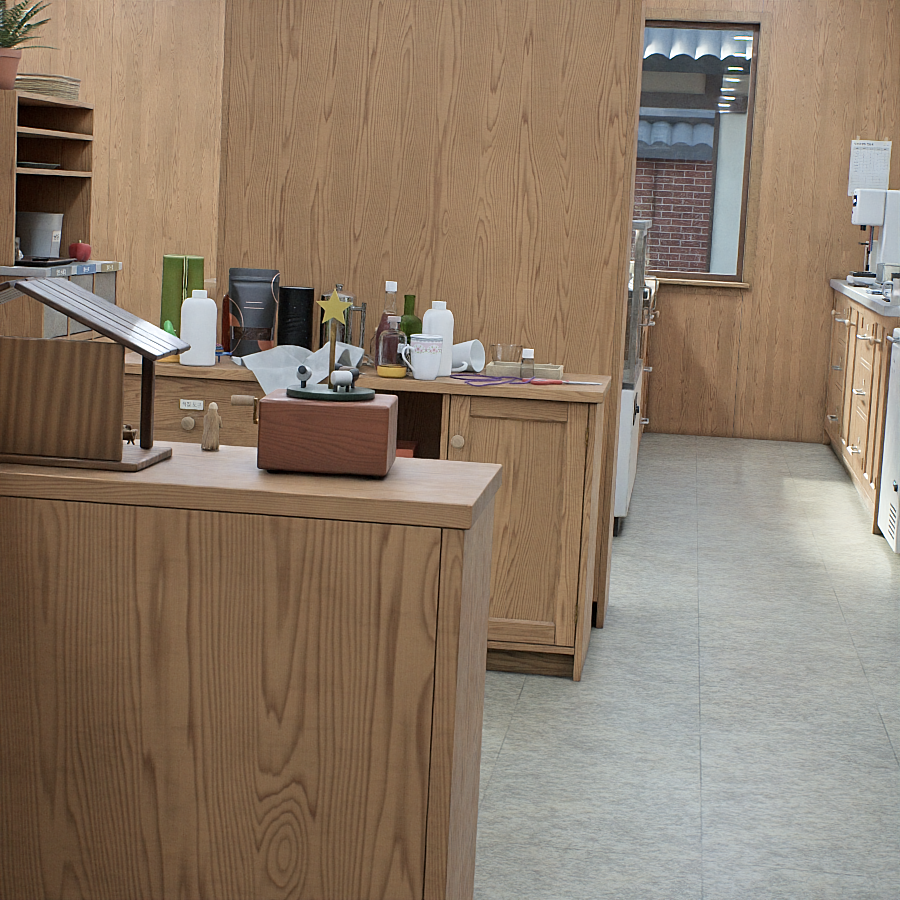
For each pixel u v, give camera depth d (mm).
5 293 1869
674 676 5011
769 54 10098
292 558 1777
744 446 10019
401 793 1792
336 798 1801
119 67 10563
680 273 10380
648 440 10068
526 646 4913
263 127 5480
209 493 1780
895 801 4030
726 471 9019
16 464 1853
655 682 4937
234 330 5218
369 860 1804
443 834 1791
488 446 4871
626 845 3666
